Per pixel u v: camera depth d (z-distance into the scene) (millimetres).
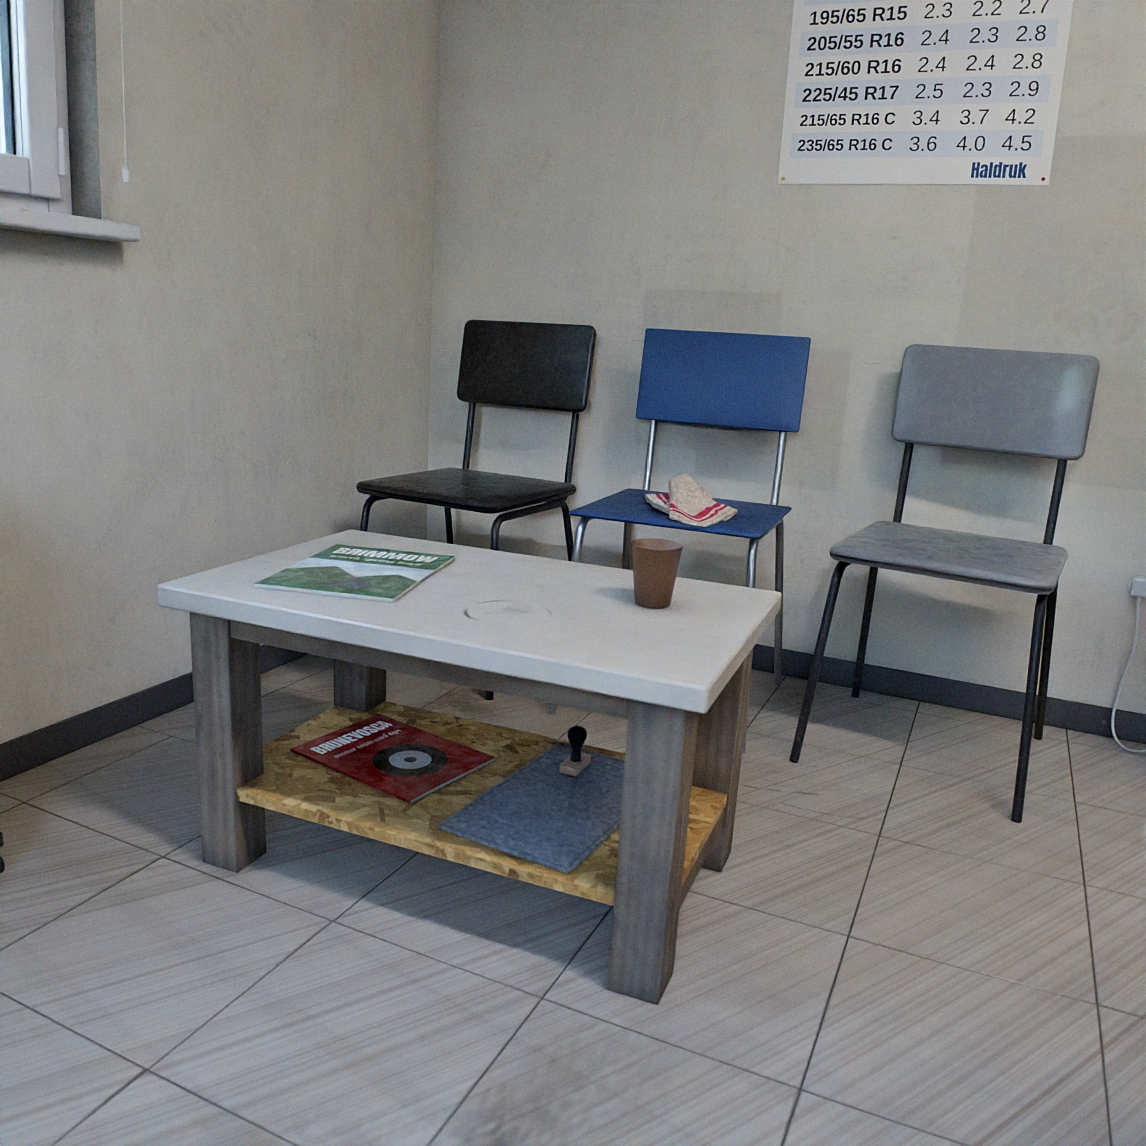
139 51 1701
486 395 2535
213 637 1360
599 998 1217
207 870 1447
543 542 2689
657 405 2326
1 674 1649
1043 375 1972
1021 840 1673
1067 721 2190
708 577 2503
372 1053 1098
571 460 2454
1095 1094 1083
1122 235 1959
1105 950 1361
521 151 2486
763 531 1930
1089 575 2117
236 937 1292
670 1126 1017
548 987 1233
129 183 1731
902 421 2122
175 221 1841
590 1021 1173
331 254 2272
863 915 1426
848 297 2218
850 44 2103
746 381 2244
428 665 1238
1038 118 1978
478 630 1218
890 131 2106
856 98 2121
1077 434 1946
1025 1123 1038
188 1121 983
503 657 1151
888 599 2318
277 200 2081
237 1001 1169
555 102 2420
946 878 1539
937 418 2082
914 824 1714
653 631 1255
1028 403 1988
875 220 2159
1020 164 2011
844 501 2316
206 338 1961
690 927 1377
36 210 1507
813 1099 1064
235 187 1966
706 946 1335
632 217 2397
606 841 1330
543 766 1541
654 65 2297
